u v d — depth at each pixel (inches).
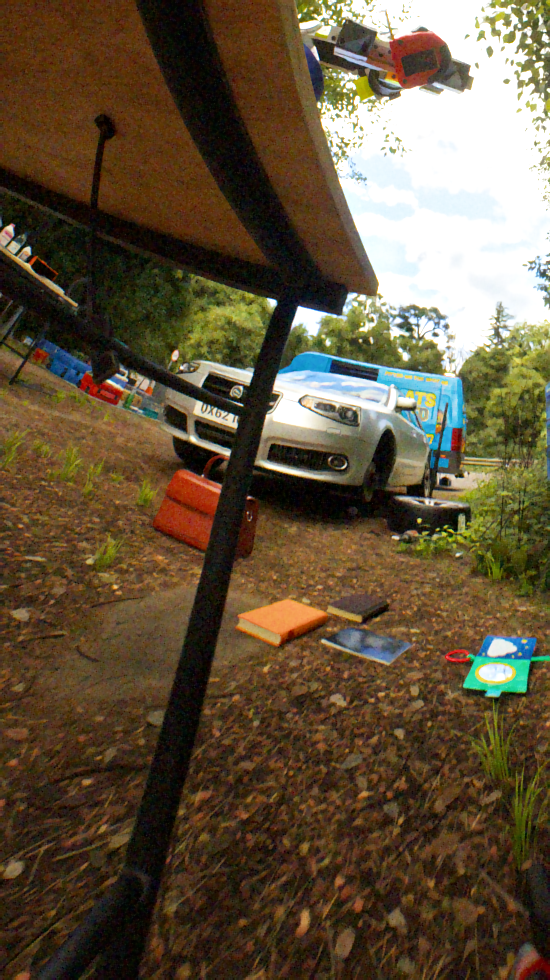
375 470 80.37
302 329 1398.48
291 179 11.46
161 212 13.46
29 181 12.61
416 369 1183.38
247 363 853.35
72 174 11.84
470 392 1210.96
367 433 75.13
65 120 9.23
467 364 1314.54
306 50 10.76
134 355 4.97
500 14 102.31
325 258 14.90
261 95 9.16
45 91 8.08
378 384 133.43
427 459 150.13
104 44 7.32
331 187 12.00
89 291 4.88
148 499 23.26
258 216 11.56
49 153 10.69
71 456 21.28
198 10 7.11
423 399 246.09
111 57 7.67
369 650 12.92
